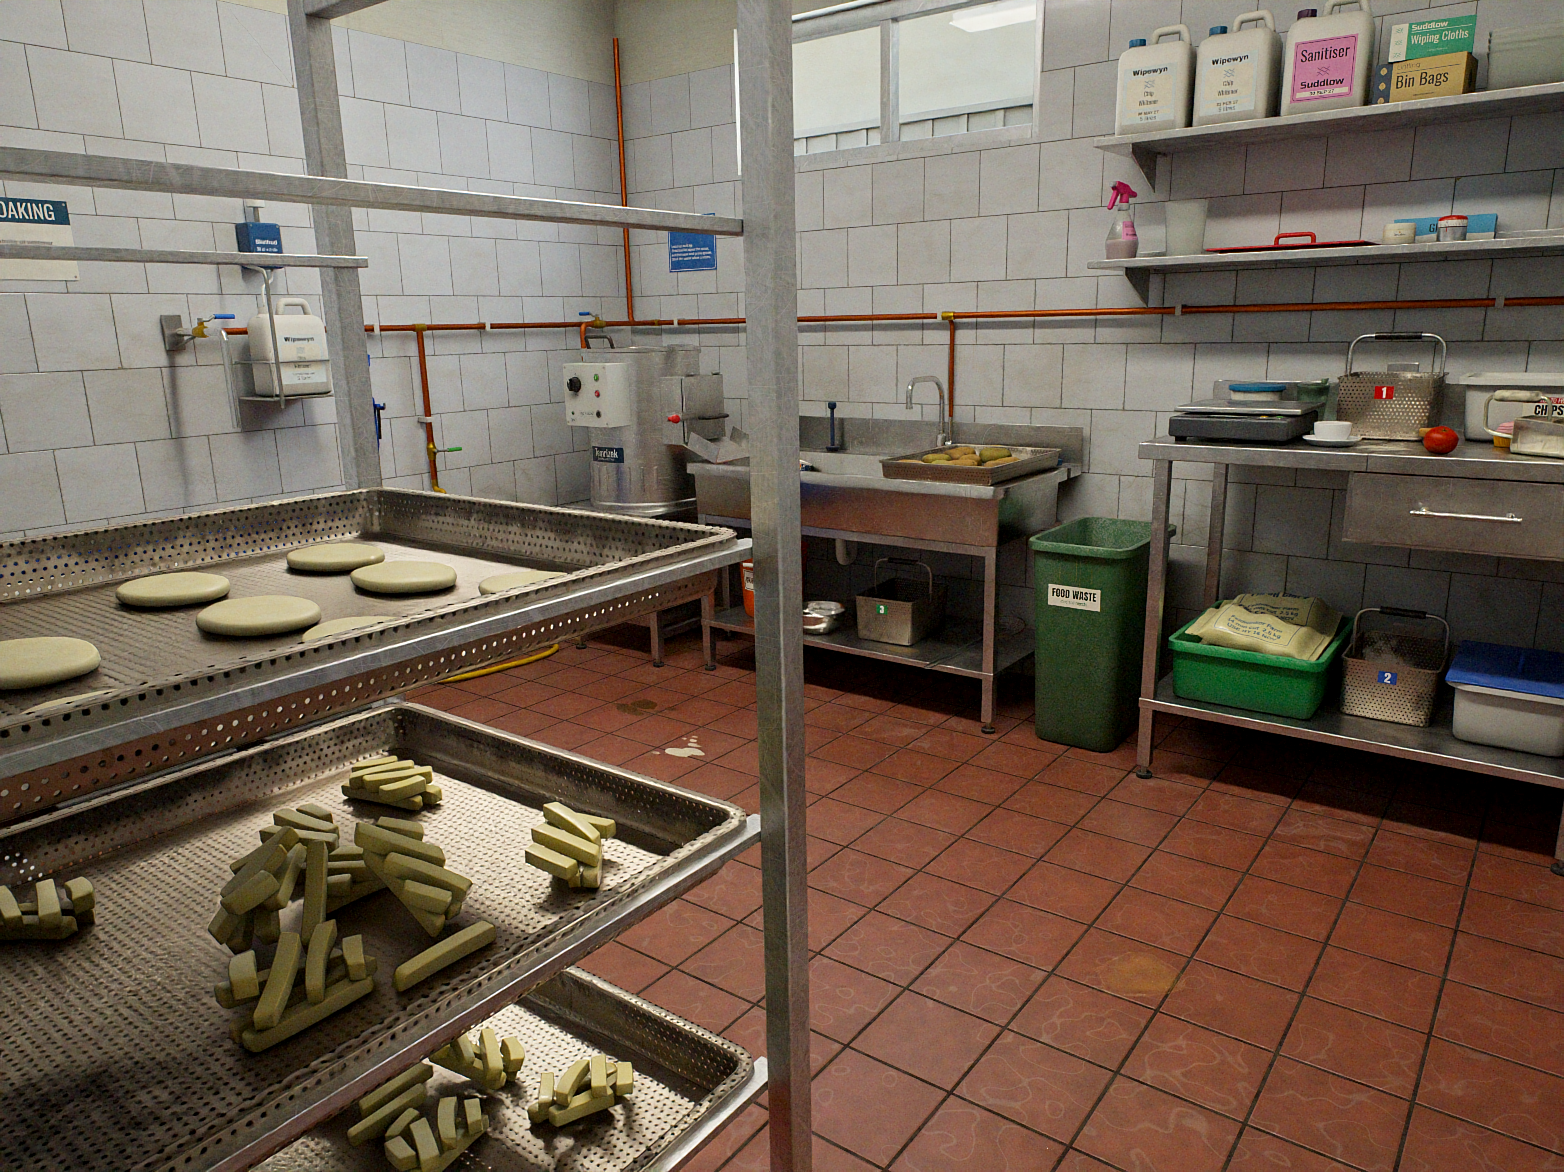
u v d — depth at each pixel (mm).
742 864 2472
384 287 3583
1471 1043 1816
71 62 2792
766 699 761
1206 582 3196
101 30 2837
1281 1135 1623
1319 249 2670
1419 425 2794
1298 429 2597
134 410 3019
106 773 449
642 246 4378
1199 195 3078
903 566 3940
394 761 963
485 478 4012
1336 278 2915
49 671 583
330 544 909
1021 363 3505
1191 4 2989
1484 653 2642
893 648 3433
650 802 860
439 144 3680
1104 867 2422
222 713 461
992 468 2989
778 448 710
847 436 3920
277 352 3045
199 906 774
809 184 3846
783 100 667
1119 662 2984
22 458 2818
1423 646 2805
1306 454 2445
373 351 3581
